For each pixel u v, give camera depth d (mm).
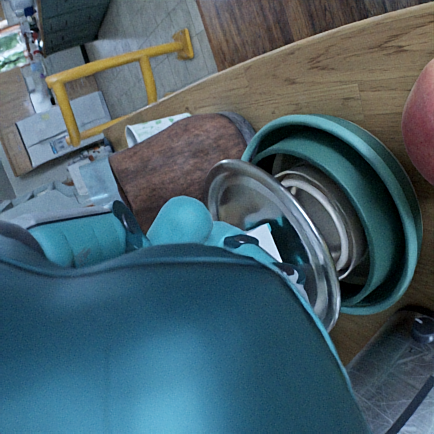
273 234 223
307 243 191
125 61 1878
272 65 285
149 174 303
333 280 174
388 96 195
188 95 471
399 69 176
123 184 292
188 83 2314
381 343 221
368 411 169
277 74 285
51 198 2575
